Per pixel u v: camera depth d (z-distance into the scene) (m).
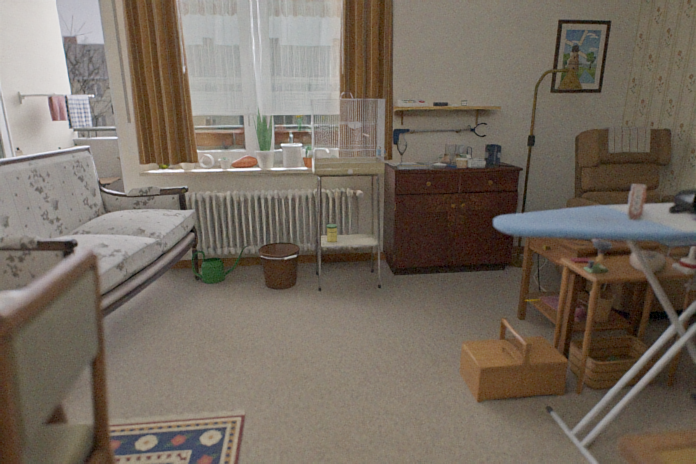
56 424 1.177
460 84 3.378
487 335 2.497
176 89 3.043
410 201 3.161
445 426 1.798
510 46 3.343
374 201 3.556
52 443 1.055
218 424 1.804
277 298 2.976
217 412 1.880
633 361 1.979
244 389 2.035
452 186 3.166
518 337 1.944
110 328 2.586
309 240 3.583
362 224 3.597
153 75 2.950
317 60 3.154
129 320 2.680
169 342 2.434
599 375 1.985
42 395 0.785
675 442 0.990
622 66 3.483
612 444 1.698
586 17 3.348
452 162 3.300
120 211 2.877
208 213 3.279
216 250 3.377
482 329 2.563
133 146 3.213
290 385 2.063
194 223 3.117
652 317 2.635
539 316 2.714
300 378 2.115
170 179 3.326
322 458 1.639
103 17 2.982
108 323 2.644
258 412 1.884
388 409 1.900
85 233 2.587
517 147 3.568
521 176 3.640
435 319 2.682
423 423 1.816
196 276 3.253
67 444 1.052
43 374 0.785
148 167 3.284
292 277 3.131
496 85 3.412
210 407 1.915
